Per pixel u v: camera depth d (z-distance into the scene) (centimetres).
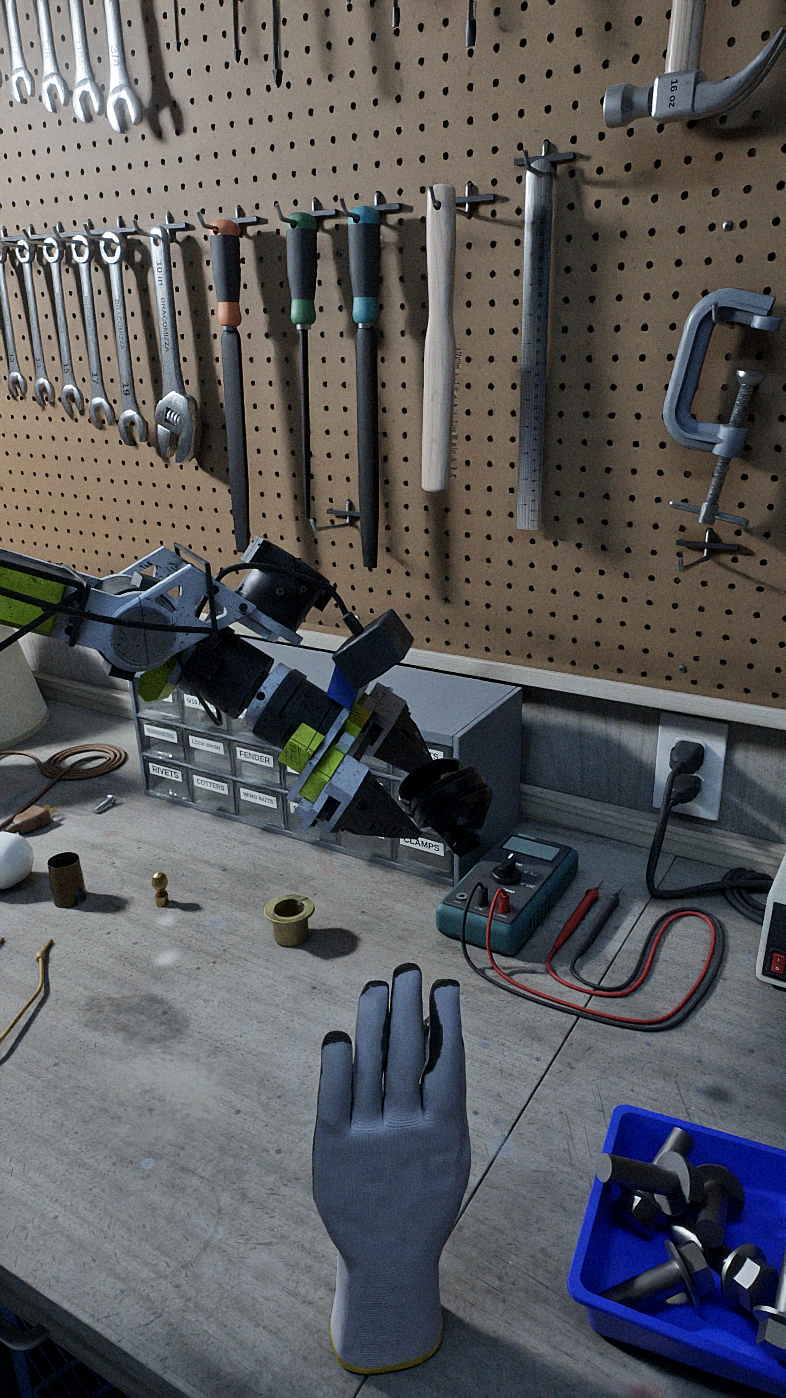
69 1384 113.7
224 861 104.4
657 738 101.9
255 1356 55.0
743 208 79.7
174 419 114.3
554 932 90.9
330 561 113.5
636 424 89.8
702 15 73.8
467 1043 77.4
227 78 99.7
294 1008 81.9
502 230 90.3
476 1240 61.2
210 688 72.7
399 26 89.1
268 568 70.0
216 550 122.3
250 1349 55.4
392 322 99.1
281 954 88.8
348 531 110.7
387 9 89.2
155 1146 68.8
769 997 81.9
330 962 87.5
